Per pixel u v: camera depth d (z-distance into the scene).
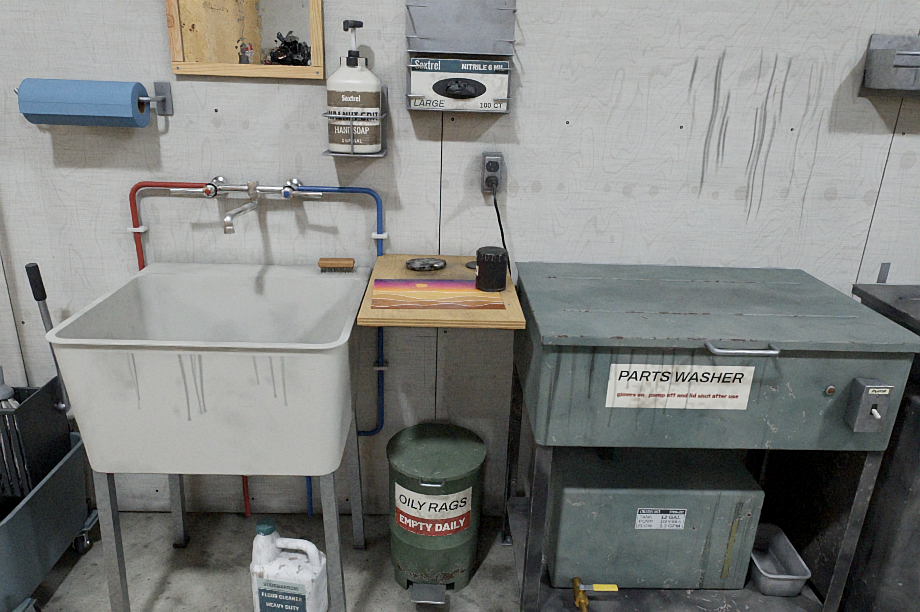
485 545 2.034
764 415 1.386
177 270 1.755
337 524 1.523
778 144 1.763
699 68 1.692
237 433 1.402
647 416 1.380
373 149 1.613
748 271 1.768
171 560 1.928
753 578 1.701
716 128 1.745
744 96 1.719
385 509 2.136
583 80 1.695
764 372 1.351
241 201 1.780
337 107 1.569
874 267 1.890
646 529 1.602
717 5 1.642
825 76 1.706
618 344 1.304
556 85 1.697
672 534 1.609
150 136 1.716
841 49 1.685
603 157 1.764
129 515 2.111
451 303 1.465
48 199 1.766
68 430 1.888
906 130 1.759
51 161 1.732
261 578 1.665
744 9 1.646
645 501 1.574
